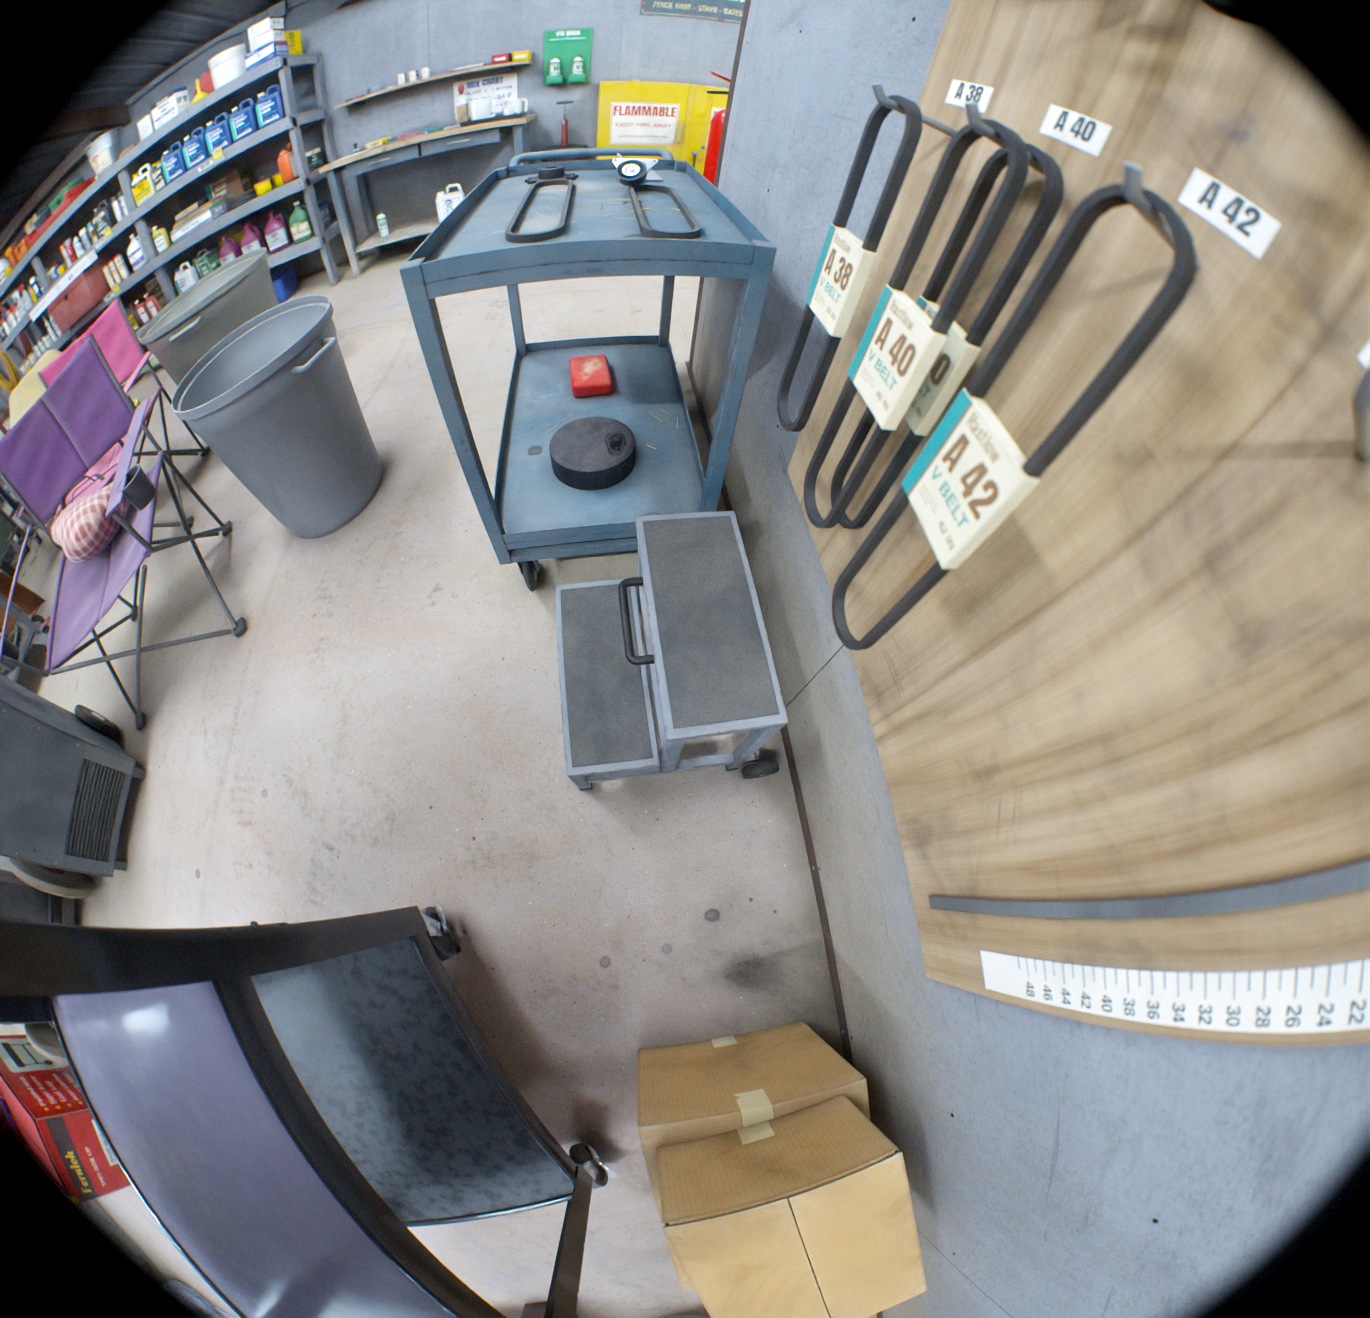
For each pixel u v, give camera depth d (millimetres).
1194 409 158
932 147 263
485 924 828
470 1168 441
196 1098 130
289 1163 137
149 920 577
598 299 1865
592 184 671
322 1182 136
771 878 946
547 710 1044
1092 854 271
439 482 1287
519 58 1137
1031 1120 262
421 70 997
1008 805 375
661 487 1047
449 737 986
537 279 458
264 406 701
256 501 1191
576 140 1893
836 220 364
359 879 814
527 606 1147
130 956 125
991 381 263
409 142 1302
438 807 917
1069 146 140
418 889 833
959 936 435
